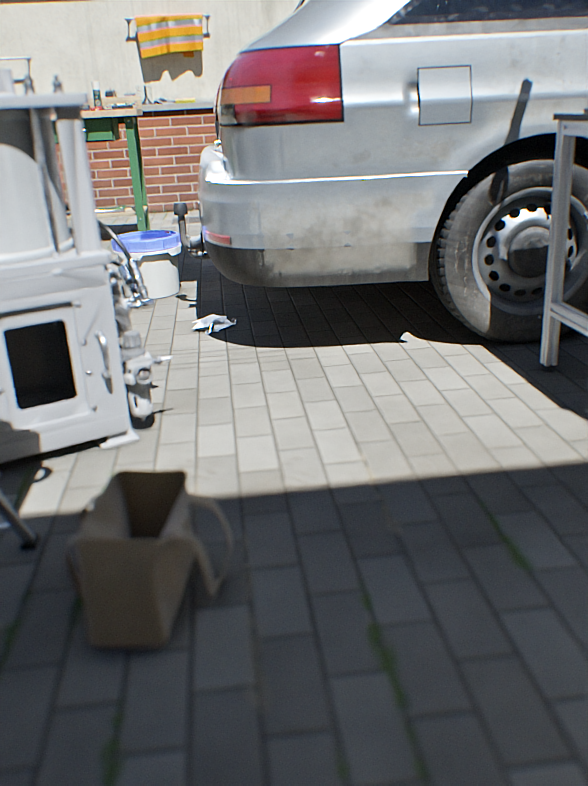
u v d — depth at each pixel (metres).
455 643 1.173
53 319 1.767
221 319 2.947
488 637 1.182
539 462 1.730
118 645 1.202
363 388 2.229
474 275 2.438
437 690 1.083
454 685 1.090
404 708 1.054
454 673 1.113
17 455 1.809
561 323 2.516
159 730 1.039
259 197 2.297
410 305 3.090
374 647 1.174
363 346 2.609
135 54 6.180
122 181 6.191
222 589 1.335
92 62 6.166
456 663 1.132
